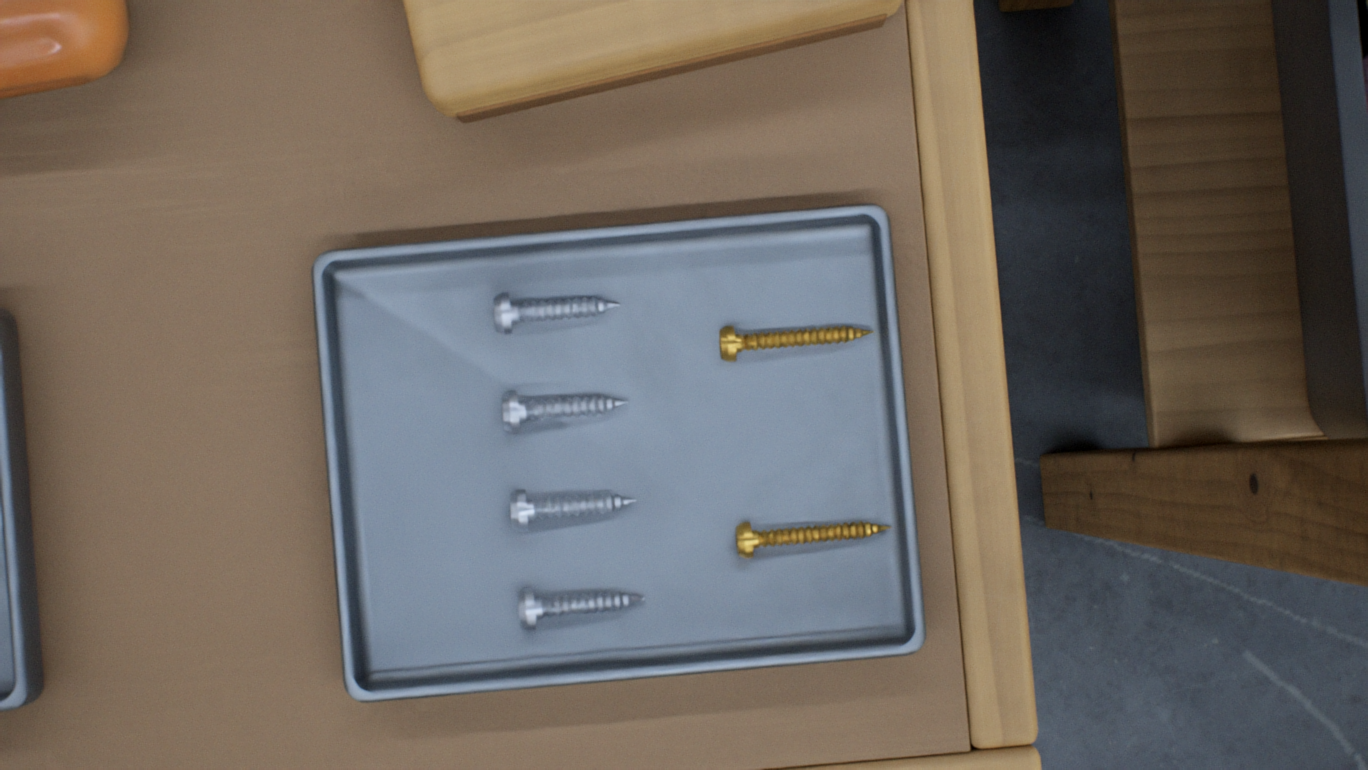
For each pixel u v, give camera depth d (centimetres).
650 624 53.2
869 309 53.4
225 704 53.5
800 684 53.5
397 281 53.4
